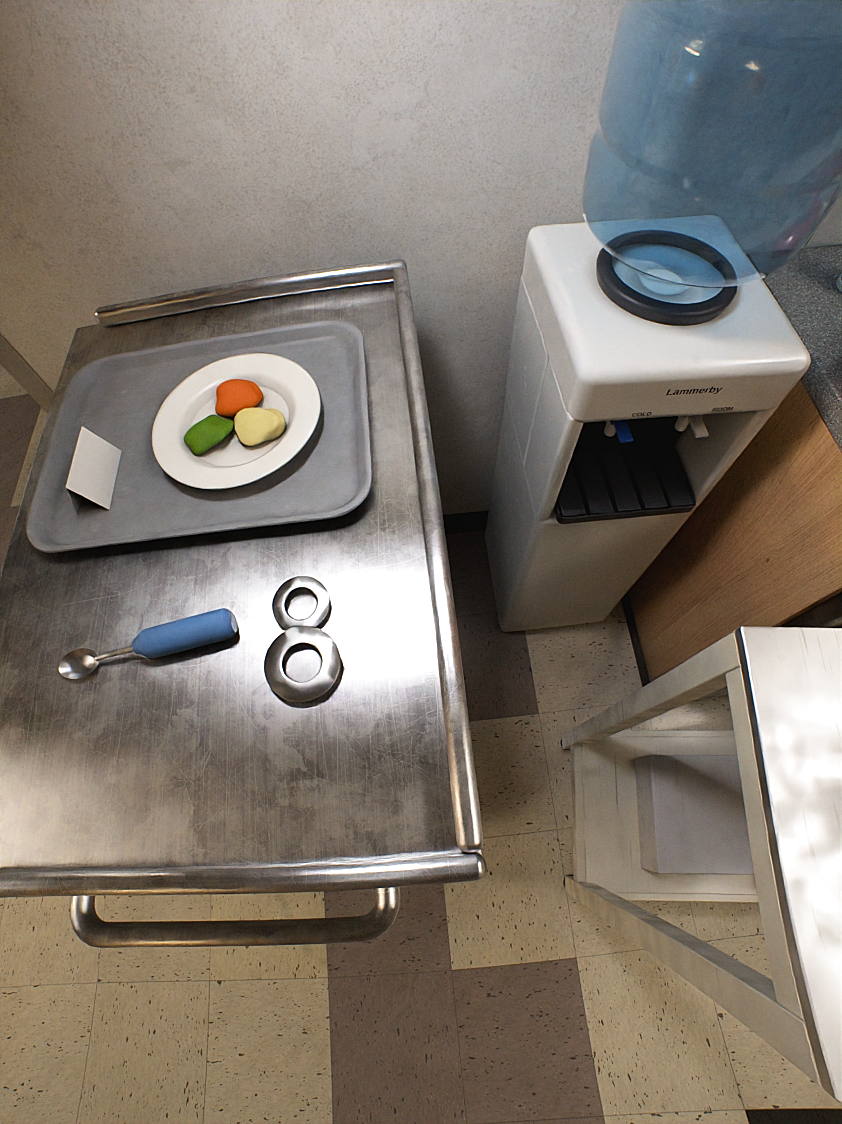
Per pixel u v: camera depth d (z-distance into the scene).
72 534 0.589
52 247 0.707
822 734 0.466
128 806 0.459
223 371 0.654
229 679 0.506
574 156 0.659
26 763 0.482
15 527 0.605
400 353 0.673
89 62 0.531
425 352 0.979
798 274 0.763
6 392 2.100
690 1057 1.038
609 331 0.606
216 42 0.525
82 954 1.202
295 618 0.528
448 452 1.276
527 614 1.327
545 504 0.850
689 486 0.868
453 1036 1.087
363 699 0.489
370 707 0.485
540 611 1.322
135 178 0.638
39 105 0.559
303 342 0.690
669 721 1.349
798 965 0.396
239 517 0.579
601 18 0.532
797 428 0.739
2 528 1.786
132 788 0.466
